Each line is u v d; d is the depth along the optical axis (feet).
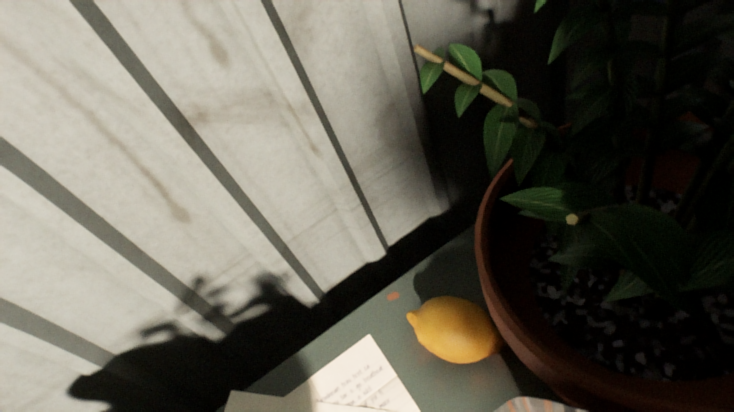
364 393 1.258
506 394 1.150
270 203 1.319
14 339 1.117
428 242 1.858
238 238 1.327
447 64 0.539
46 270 1.095
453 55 0.581
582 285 0.881
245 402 1.346
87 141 0.969
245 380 1.784
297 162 1.280
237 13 0.944
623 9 0.596
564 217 0.367
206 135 1.097
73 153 0.969
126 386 1.411
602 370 0.783
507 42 1.415
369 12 1.111
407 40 1.176
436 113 1.442
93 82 0.906
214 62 1.005
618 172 0.707
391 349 1.309
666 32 0.588
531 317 0.861
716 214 0.562
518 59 1.485
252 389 1.366
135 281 1.195
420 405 1.197
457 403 1.173
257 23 0.962
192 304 1.360
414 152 1.477
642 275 0.383
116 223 1.115
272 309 1.609
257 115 1.133
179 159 1.055
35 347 1.160
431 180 1.565
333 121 1.259
